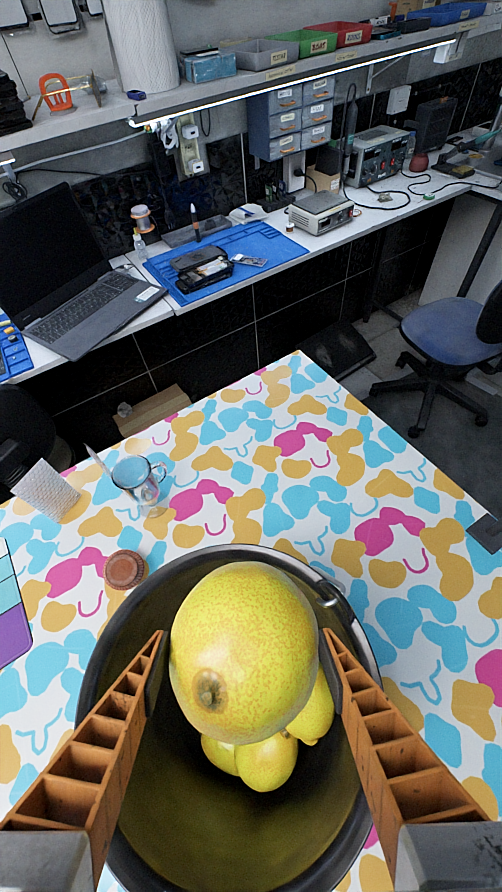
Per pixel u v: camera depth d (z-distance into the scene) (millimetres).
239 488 770
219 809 400
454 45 1041
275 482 771
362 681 128
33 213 908
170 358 1633
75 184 1014
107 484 806
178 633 147
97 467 835
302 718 395
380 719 109
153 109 728
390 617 603
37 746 543
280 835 342
